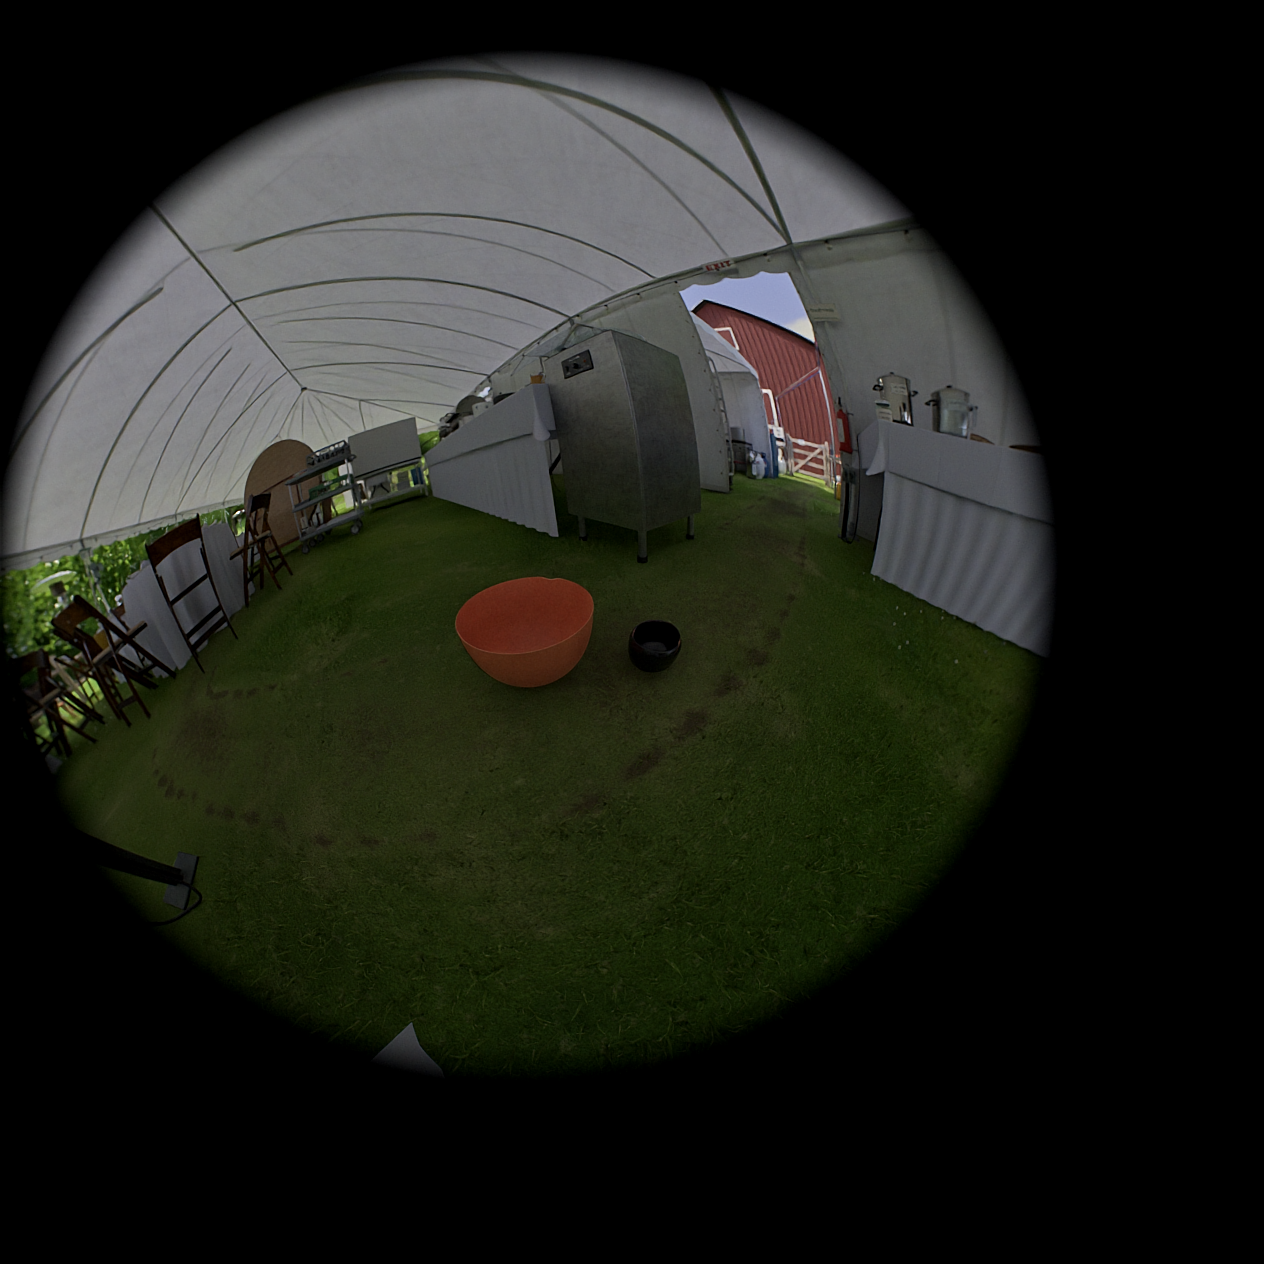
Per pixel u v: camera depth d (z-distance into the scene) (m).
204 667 0.481
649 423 0.762
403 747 0.390
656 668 0.461
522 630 0.637
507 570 1.090
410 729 0.439
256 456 4.451
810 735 0.173
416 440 4.216
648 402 0.735
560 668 0.436
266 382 2.182
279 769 0.242
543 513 1.373
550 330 2.718
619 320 1.836
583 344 0.716
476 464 1.980
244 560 1.131
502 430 1.393
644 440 0.771
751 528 1.120
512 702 0.497
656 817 0.207
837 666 0.244
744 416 3.129
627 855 0.159
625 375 0.666
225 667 0.535
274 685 0.513
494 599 0.618
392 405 6.975
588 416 0.891
